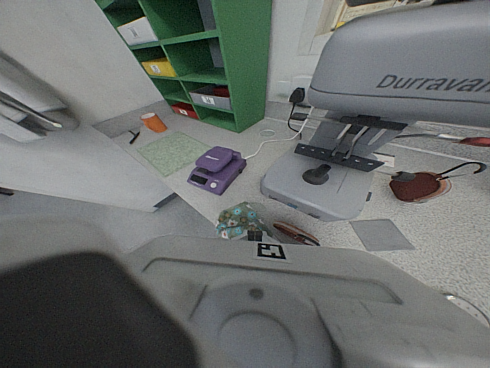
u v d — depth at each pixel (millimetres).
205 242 108
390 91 75
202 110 622
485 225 241
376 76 73
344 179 253
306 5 291
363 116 175
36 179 578
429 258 219
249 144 490
